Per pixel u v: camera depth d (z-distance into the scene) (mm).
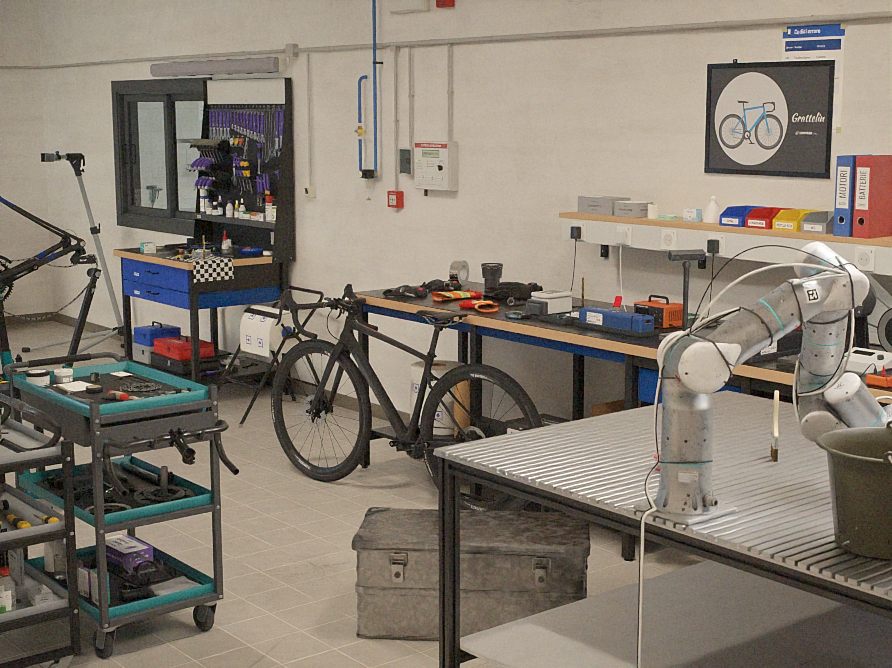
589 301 6441
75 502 4676
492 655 3958
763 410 4434
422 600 4654
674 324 5664
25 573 4616
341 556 5550
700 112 5885
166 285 8374
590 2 6329
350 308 6401
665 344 3289
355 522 6003
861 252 5002
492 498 6367
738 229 5449
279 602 5036
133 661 4502
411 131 7457
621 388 6433
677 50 5950
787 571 2992
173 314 9933
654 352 5202
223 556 5552
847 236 5068
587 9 6349
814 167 5448
